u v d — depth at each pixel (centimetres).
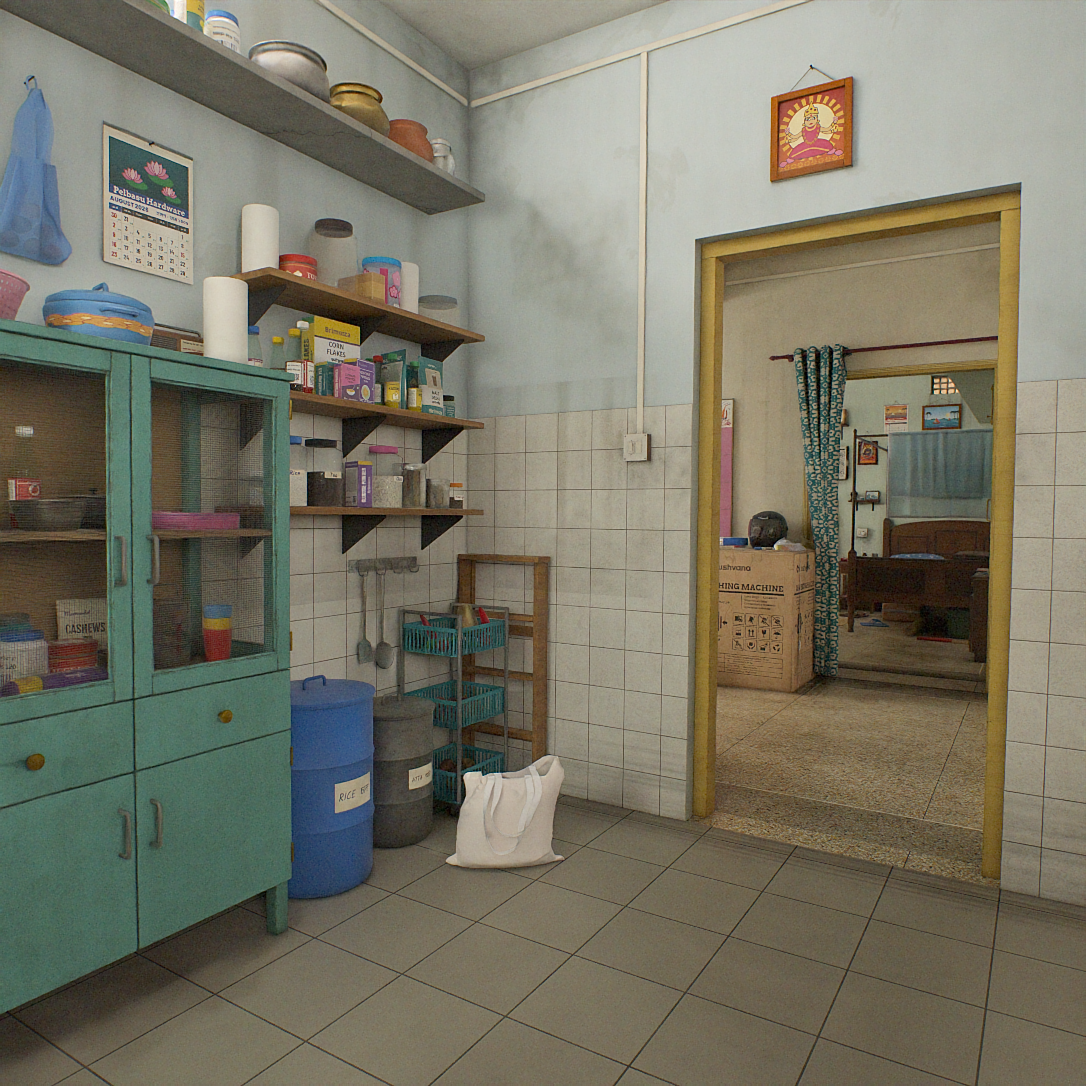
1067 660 227.4
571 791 316.0
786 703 476.0
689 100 283.5
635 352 297.4
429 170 273.6
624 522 300.7
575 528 311.9
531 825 248.9
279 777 206.1
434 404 294.1
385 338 296.3
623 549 301.2
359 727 235.5
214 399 220.3
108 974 189.9
